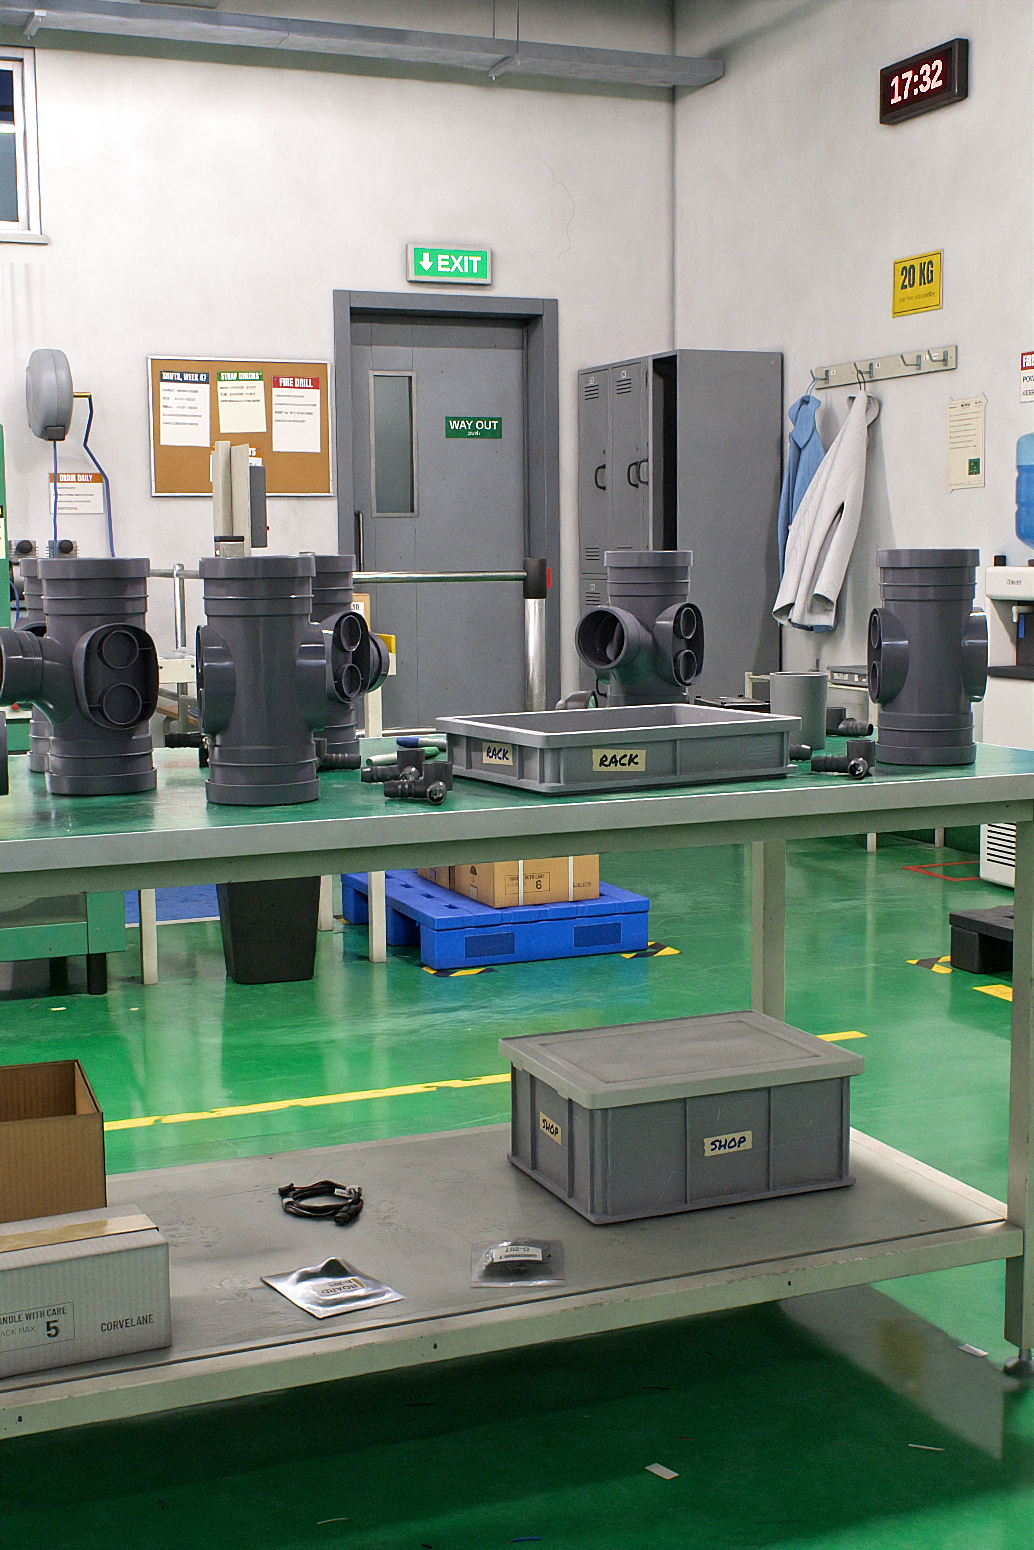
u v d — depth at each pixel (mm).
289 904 4709
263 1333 2129
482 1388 2440
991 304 6355
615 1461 2240
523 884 4954
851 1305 2693
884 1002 4470
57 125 7344
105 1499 2162
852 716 7275
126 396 7554
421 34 7358
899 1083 3798
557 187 8146
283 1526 2098
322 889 5356
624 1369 2492
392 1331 2136
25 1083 2492
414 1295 2233
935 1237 2406
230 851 1930
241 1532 2086
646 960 4950
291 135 7691
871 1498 2146
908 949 5049
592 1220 2451
